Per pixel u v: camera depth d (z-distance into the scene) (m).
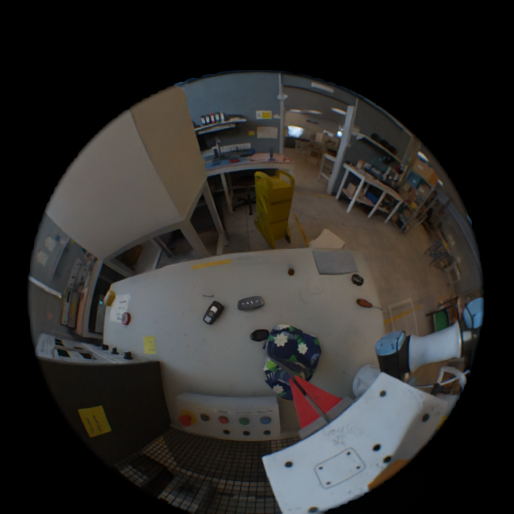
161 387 0.300
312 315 0.372
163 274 0.453
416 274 1.215
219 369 0.334
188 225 0.535
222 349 0.354
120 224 0.342
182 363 0.341
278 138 0.884
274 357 0.290
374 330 0.335
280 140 0.916
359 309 0.365
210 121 0.467
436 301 0.951
